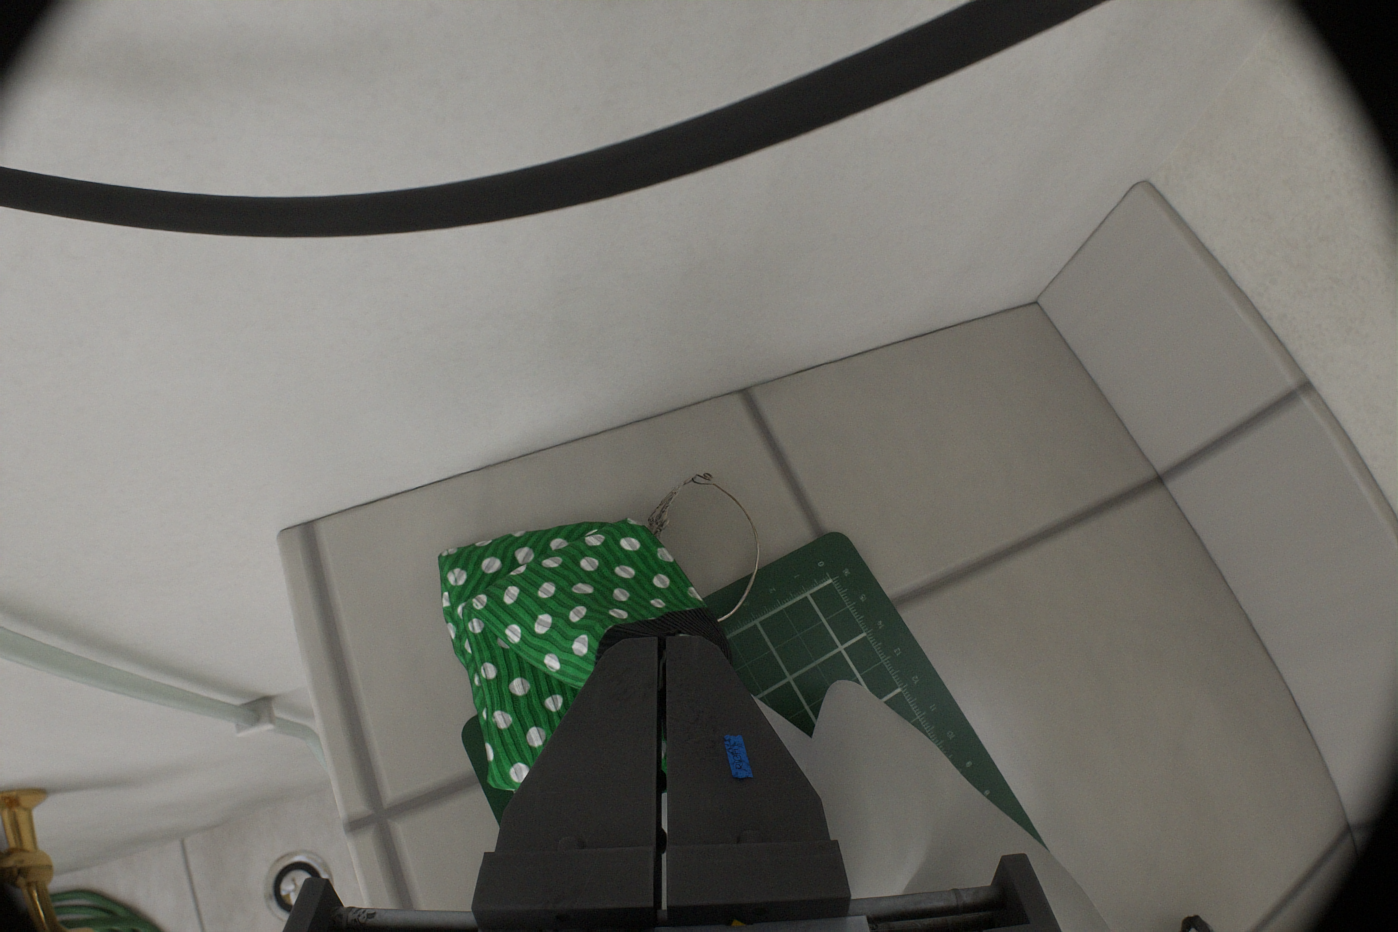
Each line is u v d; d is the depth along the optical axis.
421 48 0.128
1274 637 0.292
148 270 0.144
